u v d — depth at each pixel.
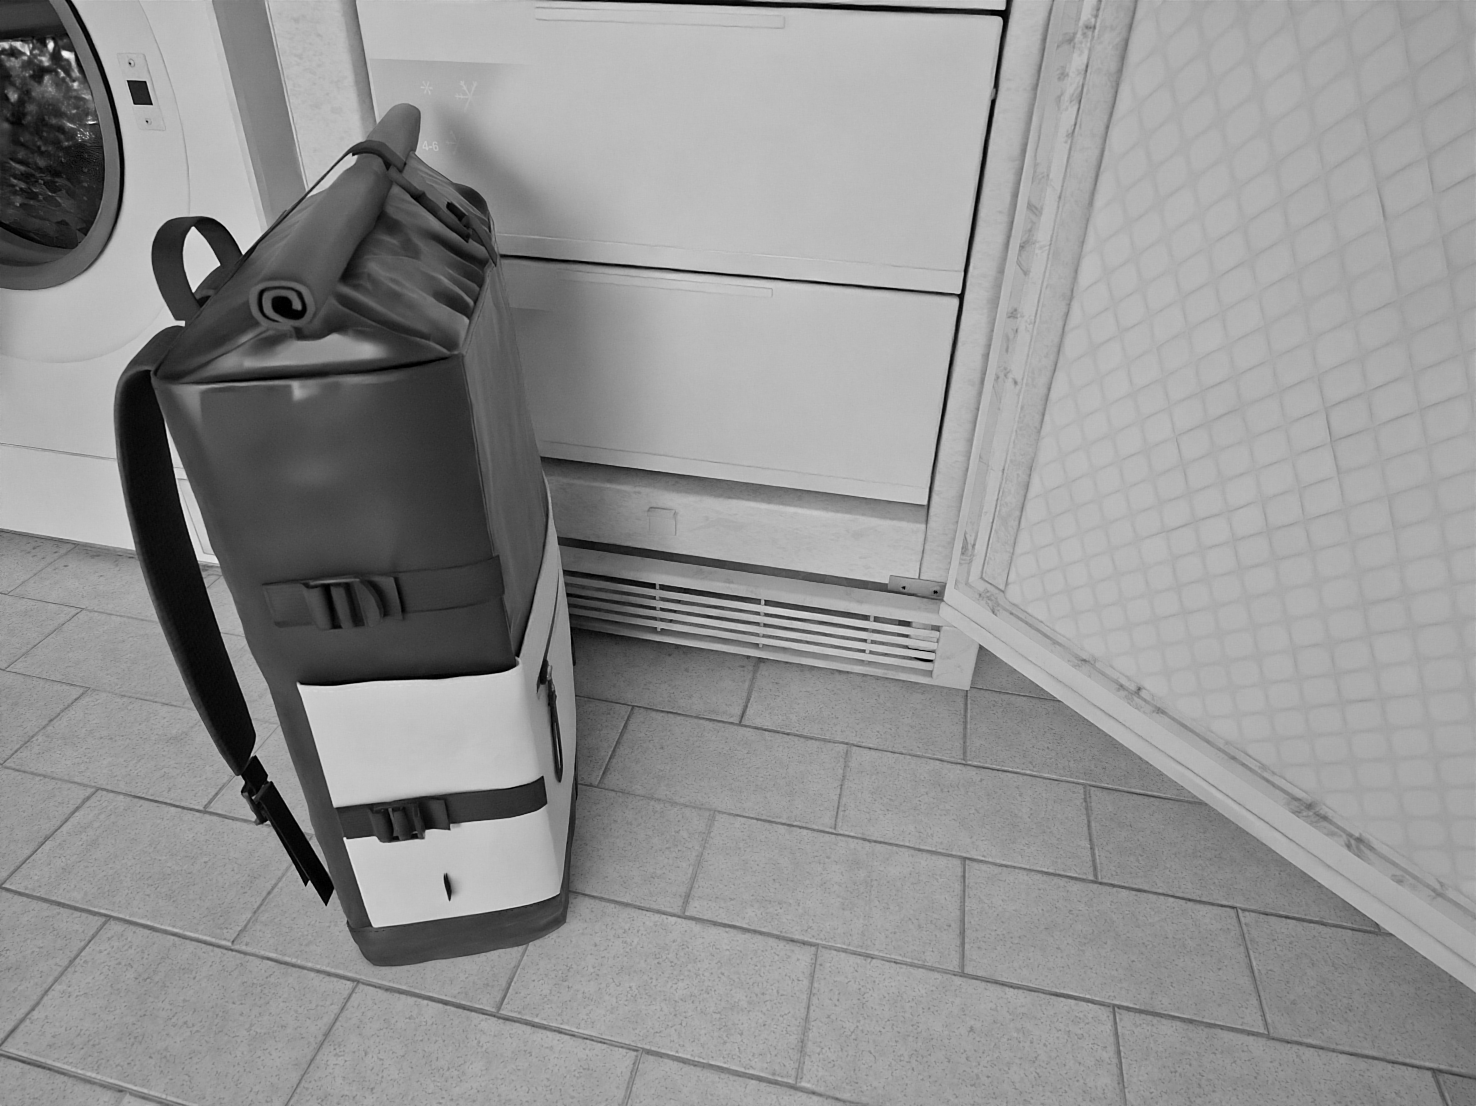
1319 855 0.556
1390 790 0.488
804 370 0.750
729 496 0.824
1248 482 0.501
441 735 0.494
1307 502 0.478
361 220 0.408
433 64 0.681
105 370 0.871
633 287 0.744
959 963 0.637
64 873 0.682
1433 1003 0.614
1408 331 0.416
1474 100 0.370
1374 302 0.424
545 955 0.636
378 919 0.565
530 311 0.776
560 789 0.612
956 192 0.651
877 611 0.811
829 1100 0.559
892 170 0.652
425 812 0.517
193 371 0.365
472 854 0.549
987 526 0.694
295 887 0.677
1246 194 0.455
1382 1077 0.573
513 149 0.704
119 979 0.614
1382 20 0.387
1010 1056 0.583
